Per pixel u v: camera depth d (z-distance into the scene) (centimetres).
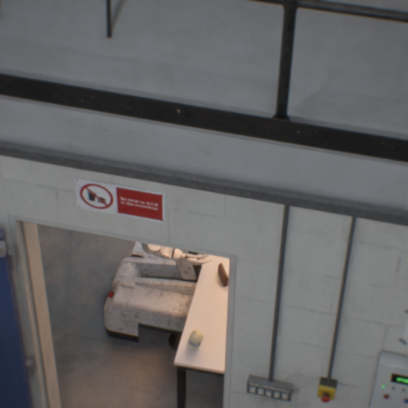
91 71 417.6
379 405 474.3
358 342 459.6
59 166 425.5
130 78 415.2
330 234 418.3
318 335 462.4
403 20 351.2
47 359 540.5
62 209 442.8
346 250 422.5
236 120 389.8
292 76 417.6
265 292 450.7
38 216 449.1
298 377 486.0
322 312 451.4
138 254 657.9
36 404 549.4
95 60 422.2
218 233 432.0
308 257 430.1
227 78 416.2
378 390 467.2
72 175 427.4
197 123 395.0
